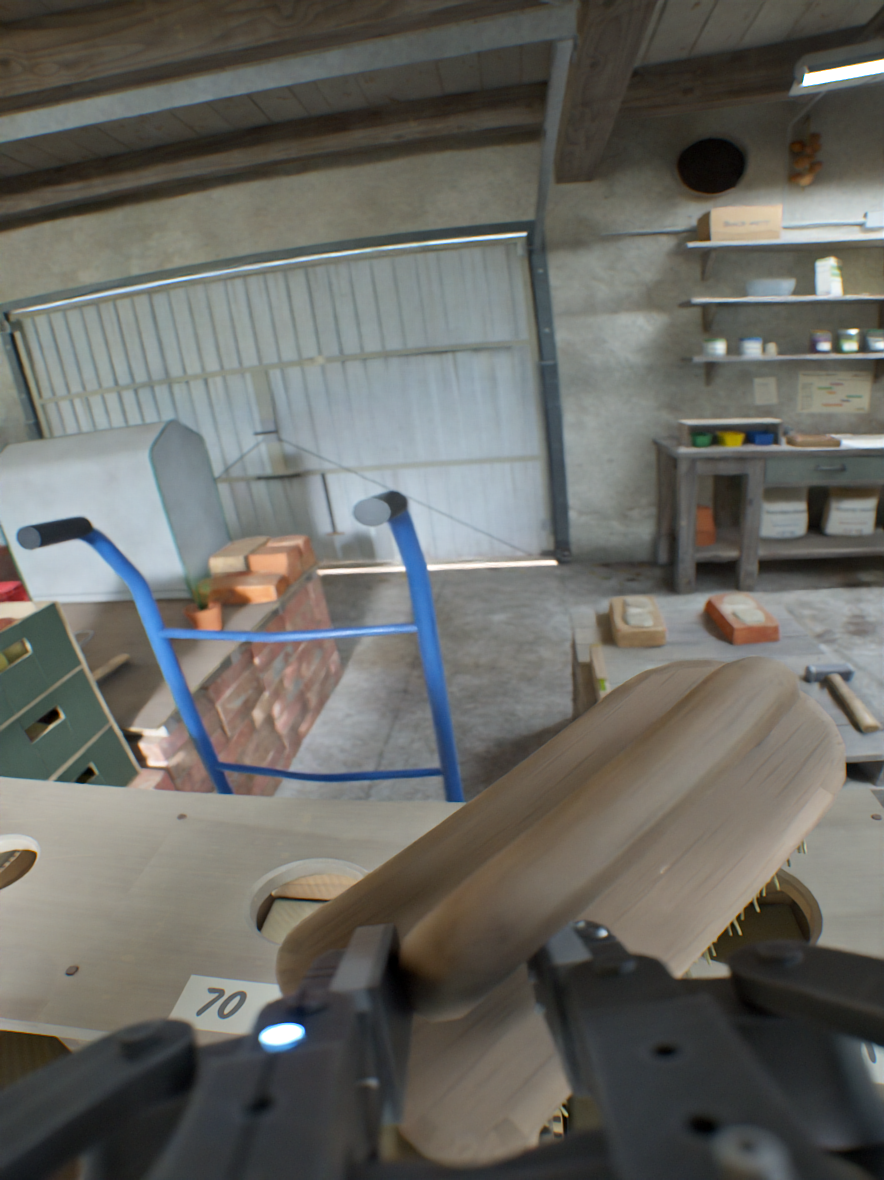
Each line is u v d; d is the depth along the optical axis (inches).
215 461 137.37
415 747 74.76
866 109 89.55
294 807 16.51
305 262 112.72
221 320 121.77
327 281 115.23
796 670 53.91
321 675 85.90
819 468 99.09
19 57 64.84
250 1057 1.98
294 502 140.01
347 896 5.04
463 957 3.23
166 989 10.82
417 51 35.98
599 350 114.84
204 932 12.25
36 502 71.76
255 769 36.10
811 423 116.12
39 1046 13.81
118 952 11.73
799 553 109.00
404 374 123.82
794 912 16.32
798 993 2.28
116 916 12.73
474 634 105.43
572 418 121.97
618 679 56.00
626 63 59.50
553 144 52.01
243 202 107.28
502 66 80.39
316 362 122.51
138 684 53.68
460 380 123.26
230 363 126.16
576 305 111.15
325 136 92.04
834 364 109.94
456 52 35.79
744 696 4.20
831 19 76.50
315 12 59.91
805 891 11.93
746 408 116.54
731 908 4.67
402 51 36.06
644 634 60.87
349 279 114.66
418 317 117.76
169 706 49.39
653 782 3.77
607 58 58.29
